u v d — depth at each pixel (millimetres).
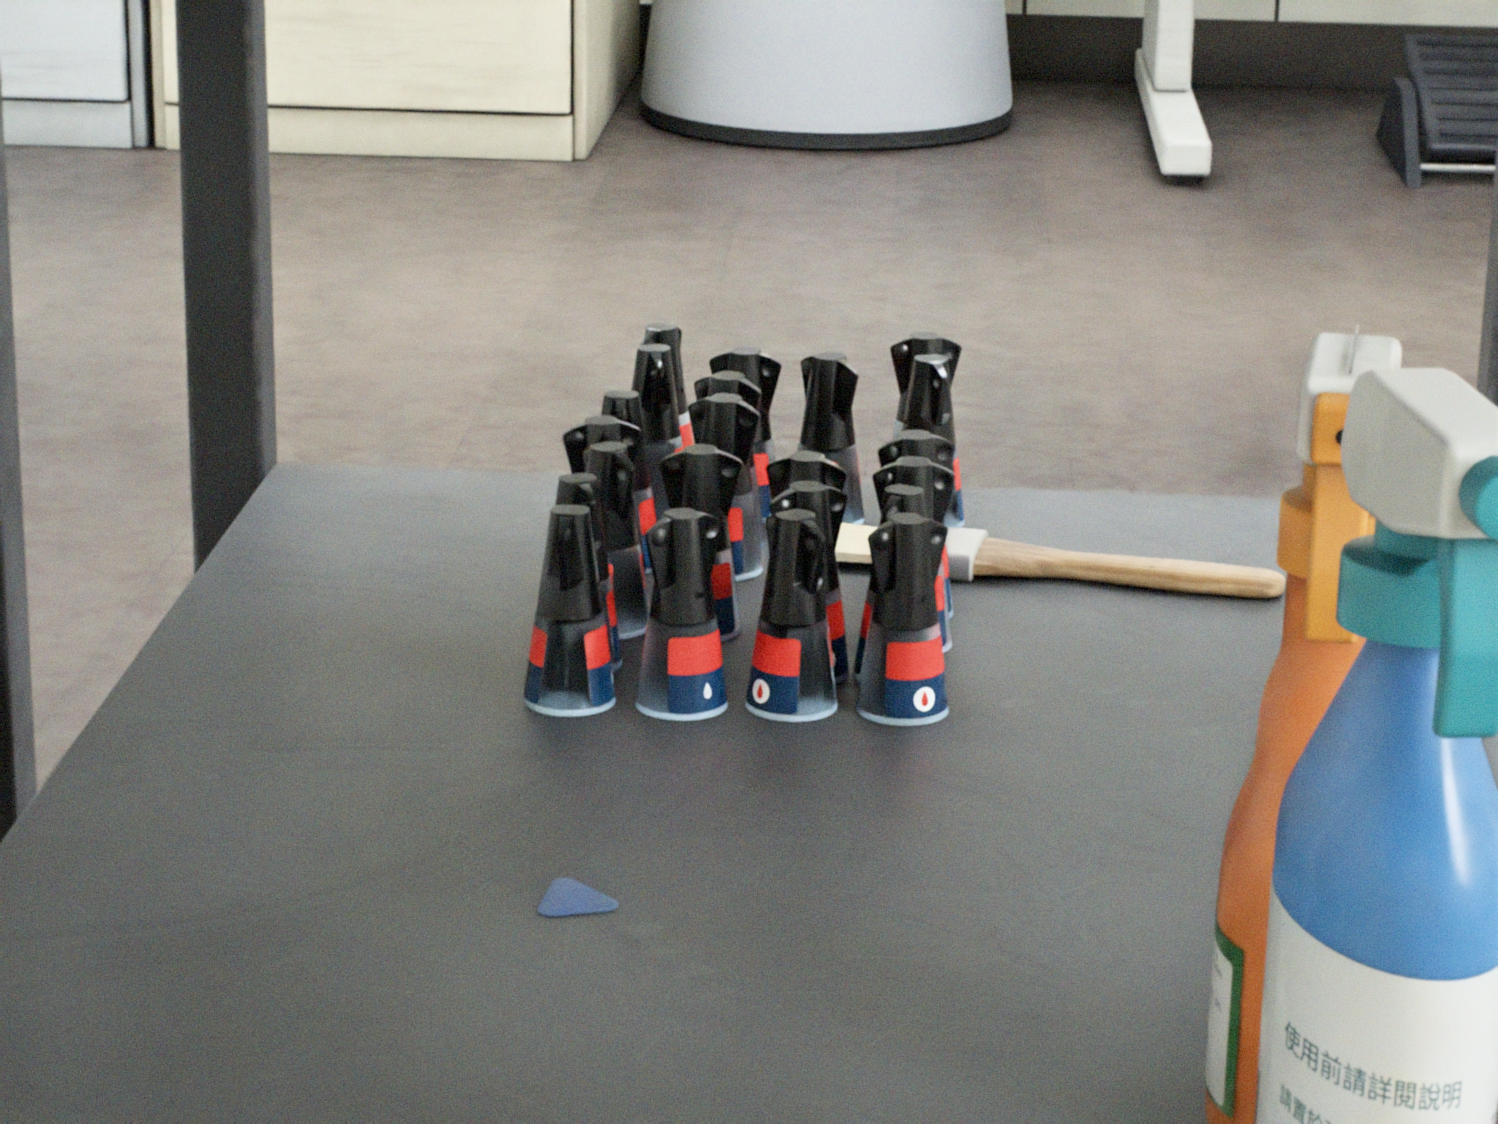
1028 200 3382
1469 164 3502
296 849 1120
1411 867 725
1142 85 3851
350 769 1190
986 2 3680
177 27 1479
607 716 1246
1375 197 3428
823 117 3604
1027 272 3067
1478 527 683
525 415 2563
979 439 2520
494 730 1230
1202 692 1283
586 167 3506
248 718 1238
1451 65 3641
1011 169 3537
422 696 1264
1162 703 1271
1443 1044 732
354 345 2762
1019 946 1055
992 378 2696
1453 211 3367
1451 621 700
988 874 1110
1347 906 736
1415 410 714
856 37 3590
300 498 1508
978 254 3137
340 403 2587
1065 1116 945
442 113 3527
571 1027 994
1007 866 1117
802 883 1100
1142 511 1512
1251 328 2874
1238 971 901
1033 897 1092
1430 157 3644
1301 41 4045
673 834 1138
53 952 1038
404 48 3498
